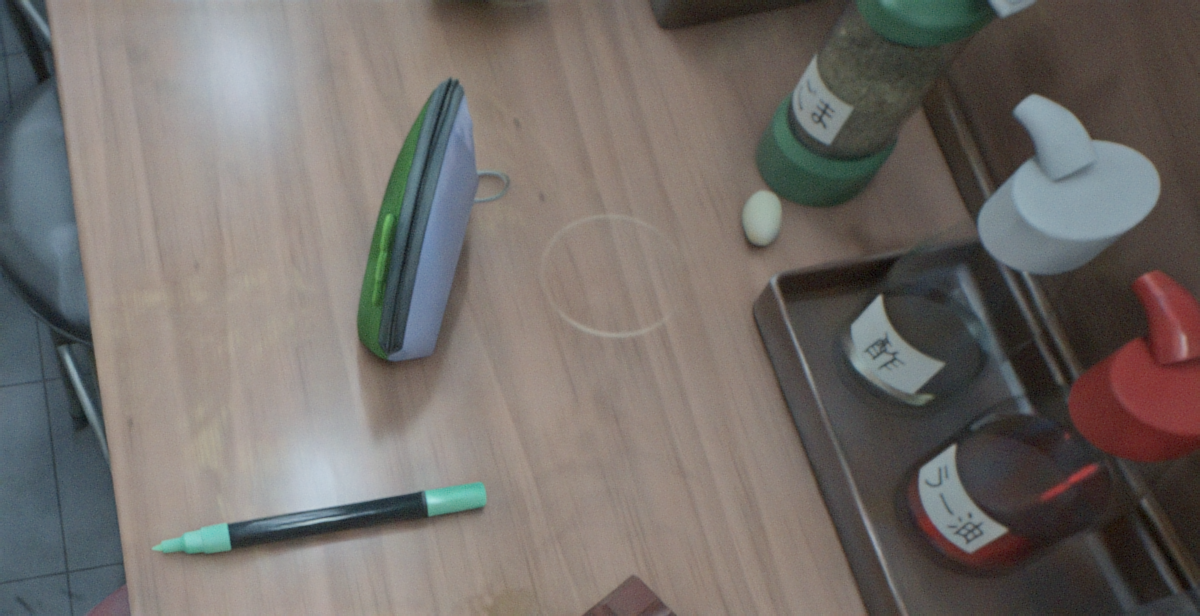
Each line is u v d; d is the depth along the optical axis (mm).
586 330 470
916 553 428
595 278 479
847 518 425
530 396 459
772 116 510
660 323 471
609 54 523
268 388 460
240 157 502
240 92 515
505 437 452
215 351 466
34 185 832
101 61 522
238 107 512
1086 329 446
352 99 514
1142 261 422
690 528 437
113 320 472
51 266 809
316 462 448
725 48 524
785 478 445
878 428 447
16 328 1428
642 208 492
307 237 487
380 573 430
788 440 451
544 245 485
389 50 524
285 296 476
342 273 480
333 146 504
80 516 1334
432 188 385
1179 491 421
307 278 479
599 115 510
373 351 445
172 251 484
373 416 455
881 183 496
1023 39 463
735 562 432
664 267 481
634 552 434
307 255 484
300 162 501
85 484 1349
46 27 1333
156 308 474
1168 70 413
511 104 513
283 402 458
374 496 442
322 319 472
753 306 474
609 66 520
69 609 1291
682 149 503
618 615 415
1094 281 440
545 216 491
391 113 511
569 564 432
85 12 532
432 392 459
